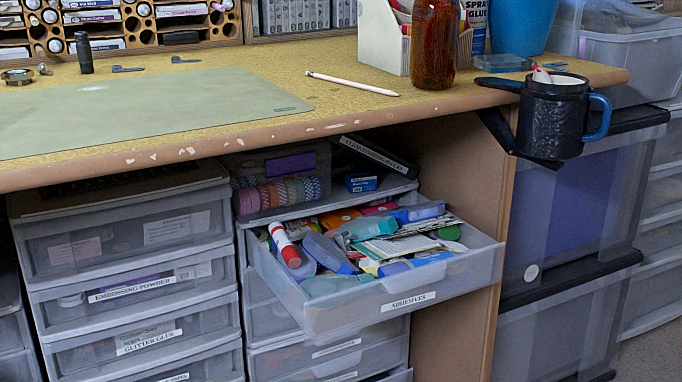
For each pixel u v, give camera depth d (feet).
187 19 4.033
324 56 3.526
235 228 3.379
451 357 3.960
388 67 3.142
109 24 3.818
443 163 3.622
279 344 3.731
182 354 3.374
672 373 4.712
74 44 3.419
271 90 2.816
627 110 3.875
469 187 3.449
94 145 2.143
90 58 3.135
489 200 3.318
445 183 3.644
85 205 2.825
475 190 3.407
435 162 3.692
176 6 3.580
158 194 2.971
